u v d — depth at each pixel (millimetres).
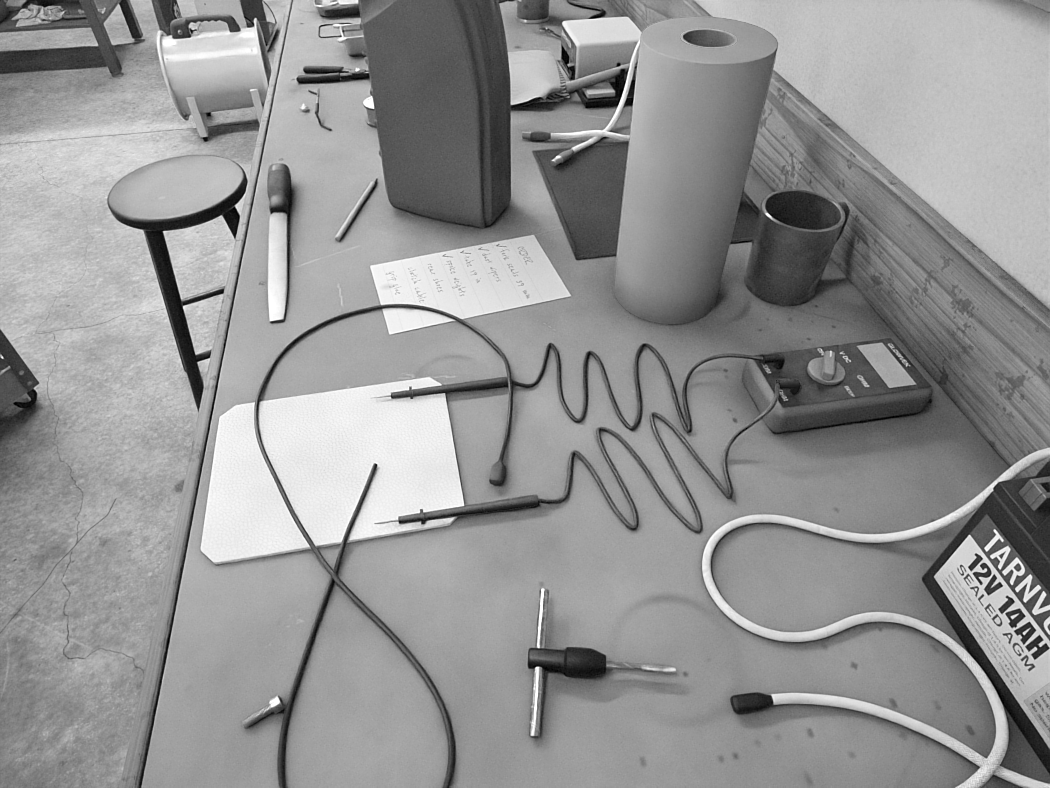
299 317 731
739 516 548
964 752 419
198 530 545
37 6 3389
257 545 531
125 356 2029
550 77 1128
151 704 451
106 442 1793
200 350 2042
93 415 1862
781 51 871
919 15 637
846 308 730
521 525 545
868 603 494
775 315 723
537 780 416
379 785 415
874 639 475
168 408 1876
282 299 745
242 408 634
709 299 707
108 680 1356
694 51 544
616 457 592
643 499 561
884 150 706
